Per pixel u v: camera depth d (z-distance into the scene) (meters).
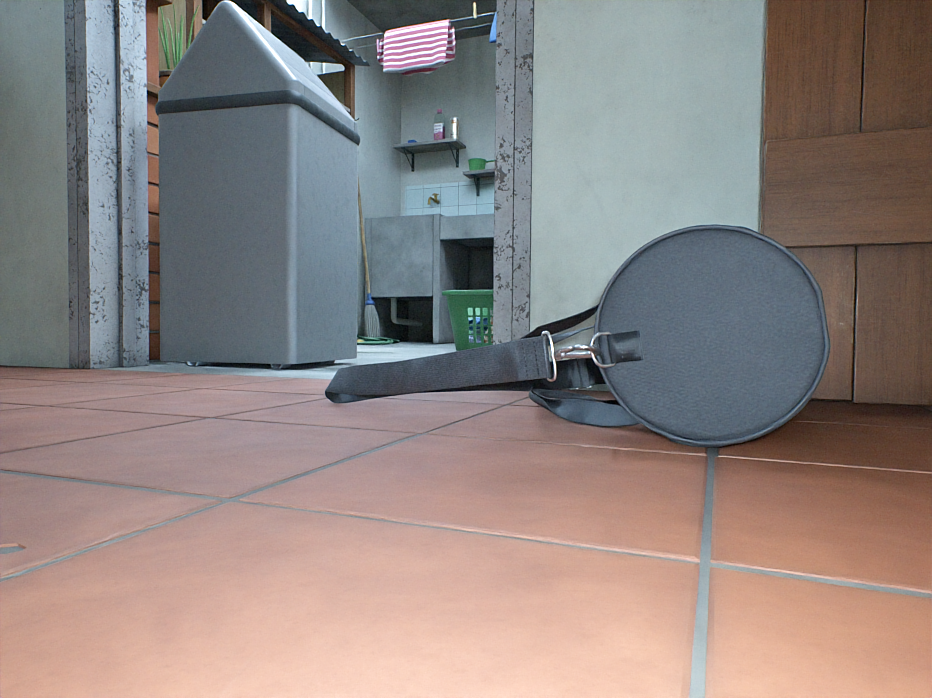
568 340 1.048
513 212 1.075
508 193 1.076
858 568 0.265
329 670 0.181
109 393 0.923
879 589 0.247
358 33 4.486
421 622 0.211
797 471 0.447
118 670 0.181
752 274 0.510
